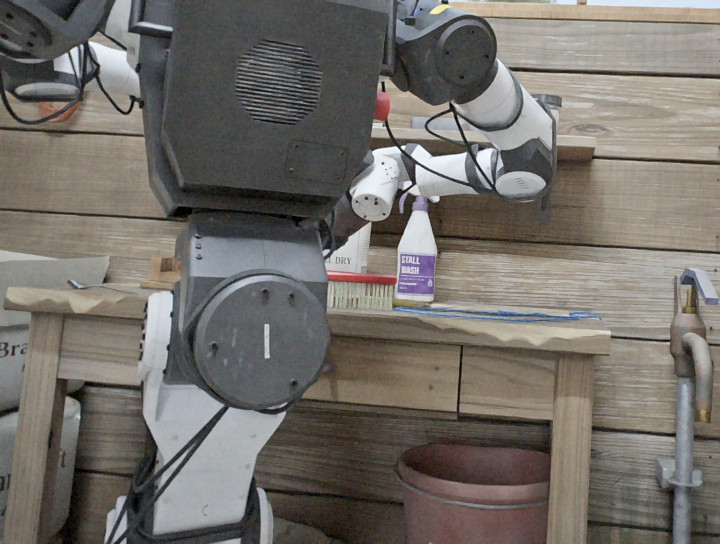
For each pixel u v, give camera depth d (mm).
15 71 958
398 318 1181
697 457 1600
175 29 682
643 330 1642
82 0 788
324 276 728
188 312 666
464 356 1207
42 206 1822
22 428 1263
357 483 1667
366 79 758
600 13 1734
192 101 694
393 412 1213
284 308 653
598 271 1667
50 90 1010
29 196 1829
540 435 1639
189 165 699
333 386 1221
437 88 925
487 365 1201
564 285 1671
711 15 1707
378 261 1720
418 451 1443
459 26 898
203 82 696
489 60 939
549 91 1726
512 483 1478
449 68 914
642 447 1614
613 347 1646
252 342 637
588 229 1680
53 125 1844
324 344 663
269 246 737
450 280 1698
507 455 1488
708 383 1340
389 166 1261
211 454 878
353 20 746
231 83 706
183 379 772
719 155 1669
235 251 715
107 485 1725
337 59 744
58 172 1828
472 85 948
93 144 1827
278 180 734
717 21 1704
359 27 749
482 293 1687
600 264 1668
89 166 1822
